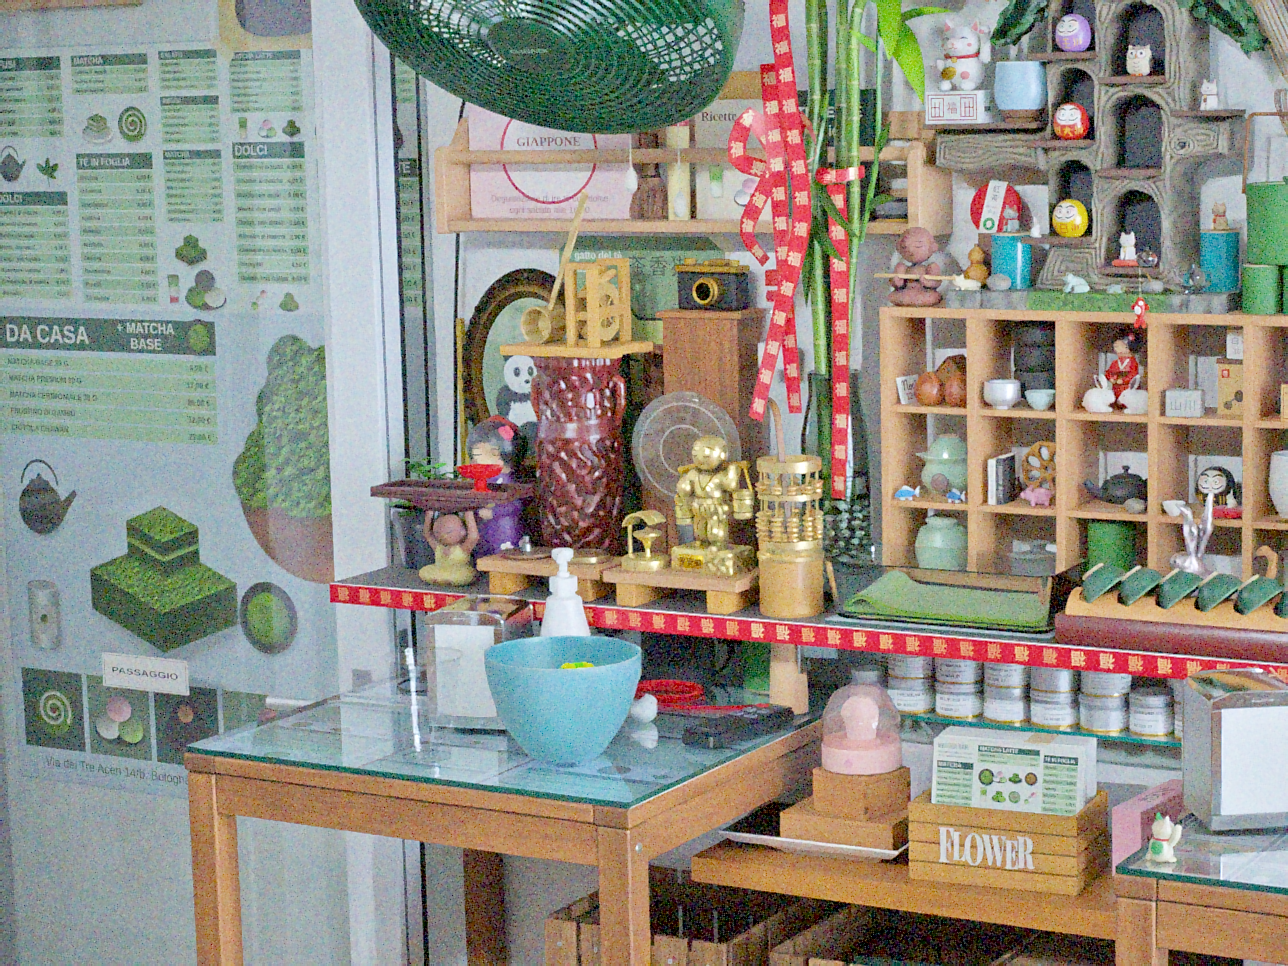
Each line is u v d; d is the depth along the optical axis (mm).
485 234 3783
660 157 3528
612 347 3519
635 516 3429
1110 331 3350
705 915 3657
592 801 3060
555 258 3732
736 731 3296
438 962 3994
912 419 3410
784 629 3288
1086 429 3300
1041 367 3289
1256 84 3218
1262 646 2998
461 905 3959
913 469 3420
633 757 3235
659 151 3529
